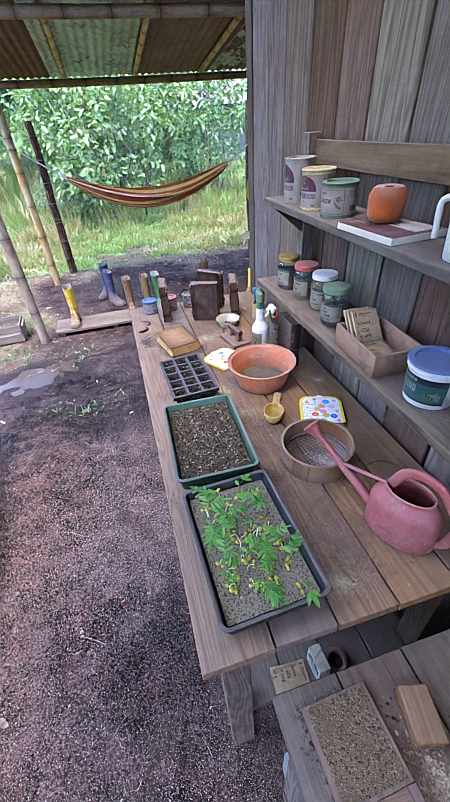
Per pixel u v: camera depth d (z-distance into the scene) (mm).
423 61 859
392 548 912
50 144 6877
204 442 1196
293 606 763
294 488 1074
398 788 654
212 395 1436
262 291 1547
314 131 1264
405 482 908
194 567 902
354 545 924
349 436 1141
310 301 1255
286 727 739
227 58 4147
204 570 834
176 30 3314
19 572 1800
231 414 1321
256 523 947
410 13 860
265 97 1625
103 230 7310
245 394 1455
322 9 1149
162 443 1259
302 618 798
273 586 776
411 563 880
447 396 781
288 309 1288
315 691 780
